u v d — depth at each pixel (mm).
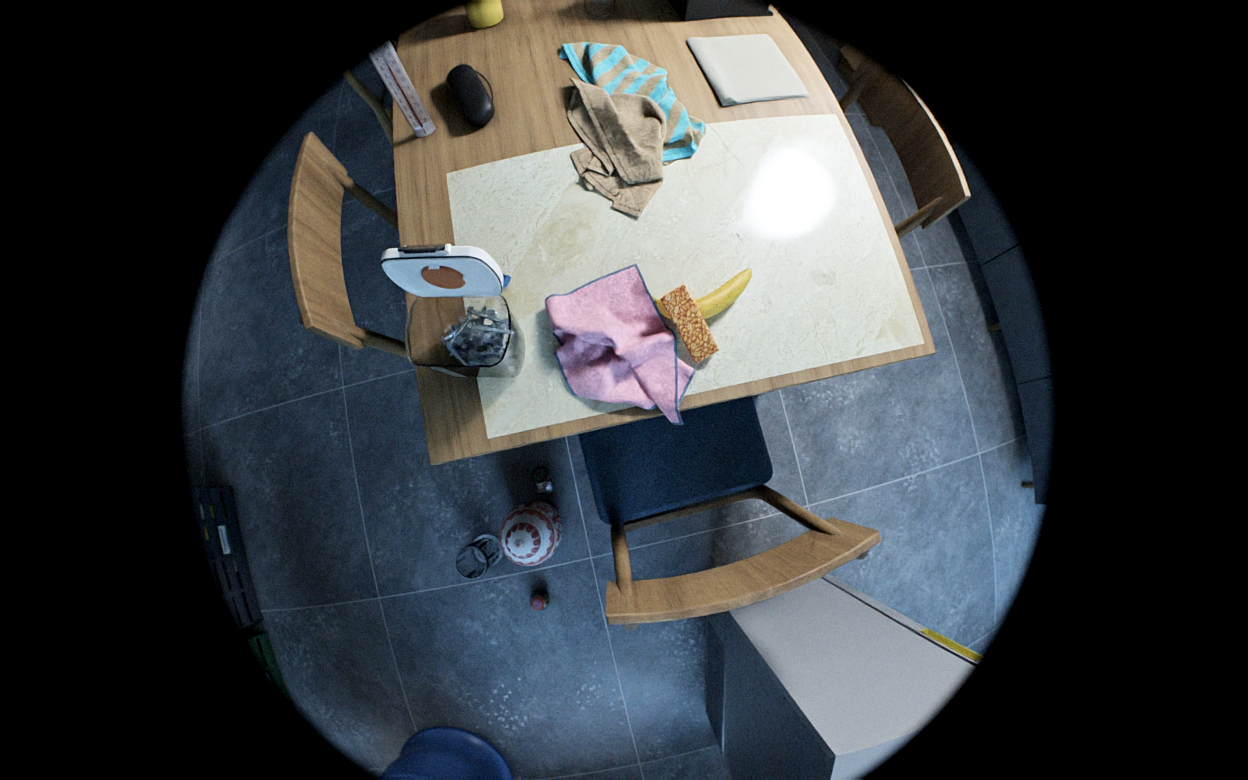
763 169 655
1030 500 1340
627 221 642
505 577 1303
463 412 607
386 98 999
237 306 1395
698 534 1323
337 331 632
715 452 895
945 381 1387
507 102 667
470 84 627
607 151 639
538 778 1227
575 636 1285
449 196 645
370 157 1464
